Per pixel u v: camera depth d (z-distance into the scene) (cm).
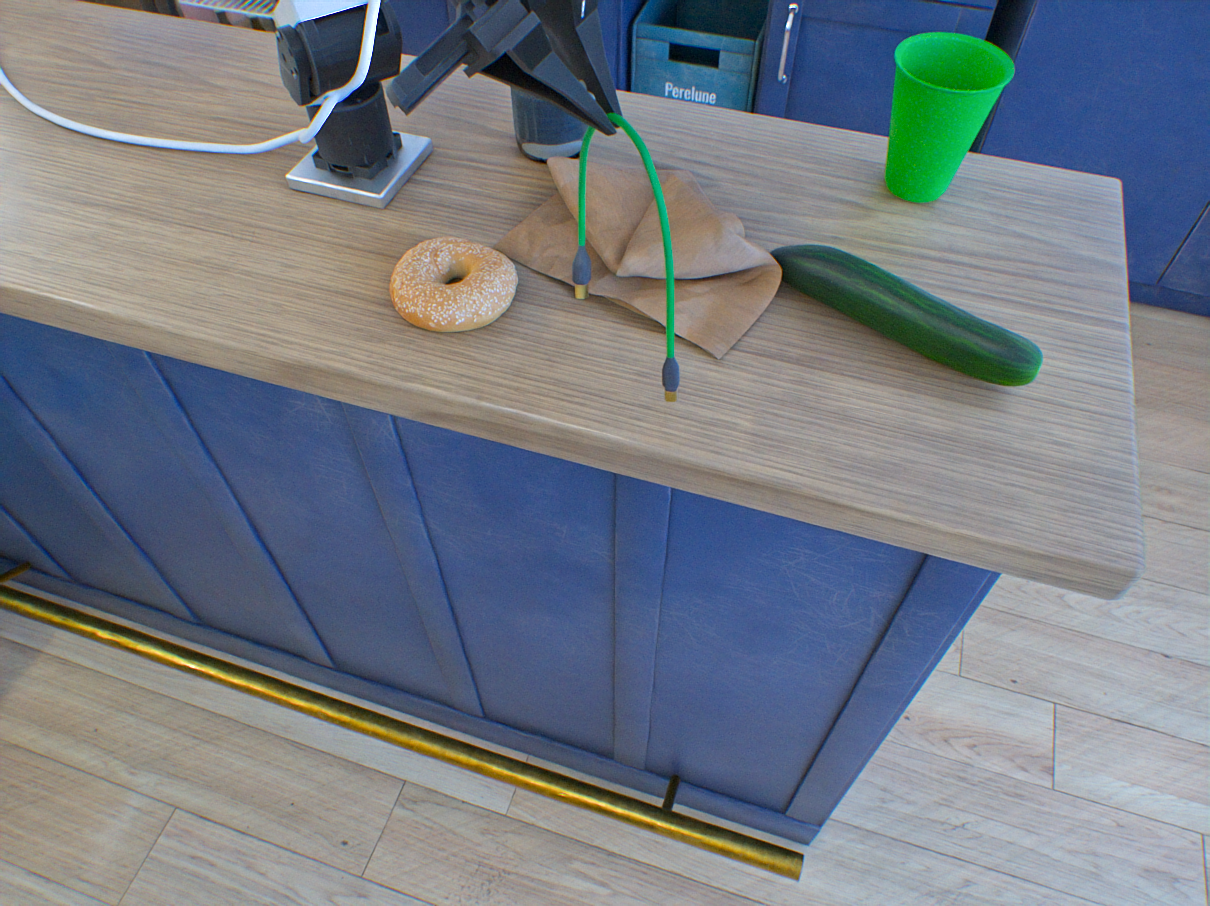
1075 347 58.9
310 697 131.4
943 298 61.9
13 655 157.6
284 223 66.8
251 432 90.7
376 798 142.6
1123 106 177.8
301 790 143.3
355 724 129.3
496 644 114.1
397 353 58.2
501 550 93.4
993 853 137.9
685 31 191.3
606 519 82.0
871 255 64.7
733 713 107.4
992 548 50.7
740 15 222.4
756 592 83.7
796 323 60.2
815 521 54.0
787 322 60.2
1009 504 50.9
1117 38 168.6
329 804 142.0
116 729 149.3
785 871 117.4
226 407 88.3
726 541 78.6
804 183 70.2
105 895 133.2
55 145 73.4
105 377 91.6
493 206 68.2
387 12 59.3
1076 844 138.8
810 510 53.3
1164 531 175.6
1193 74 169.3
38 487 123.2
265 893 133.6
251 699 152.9
